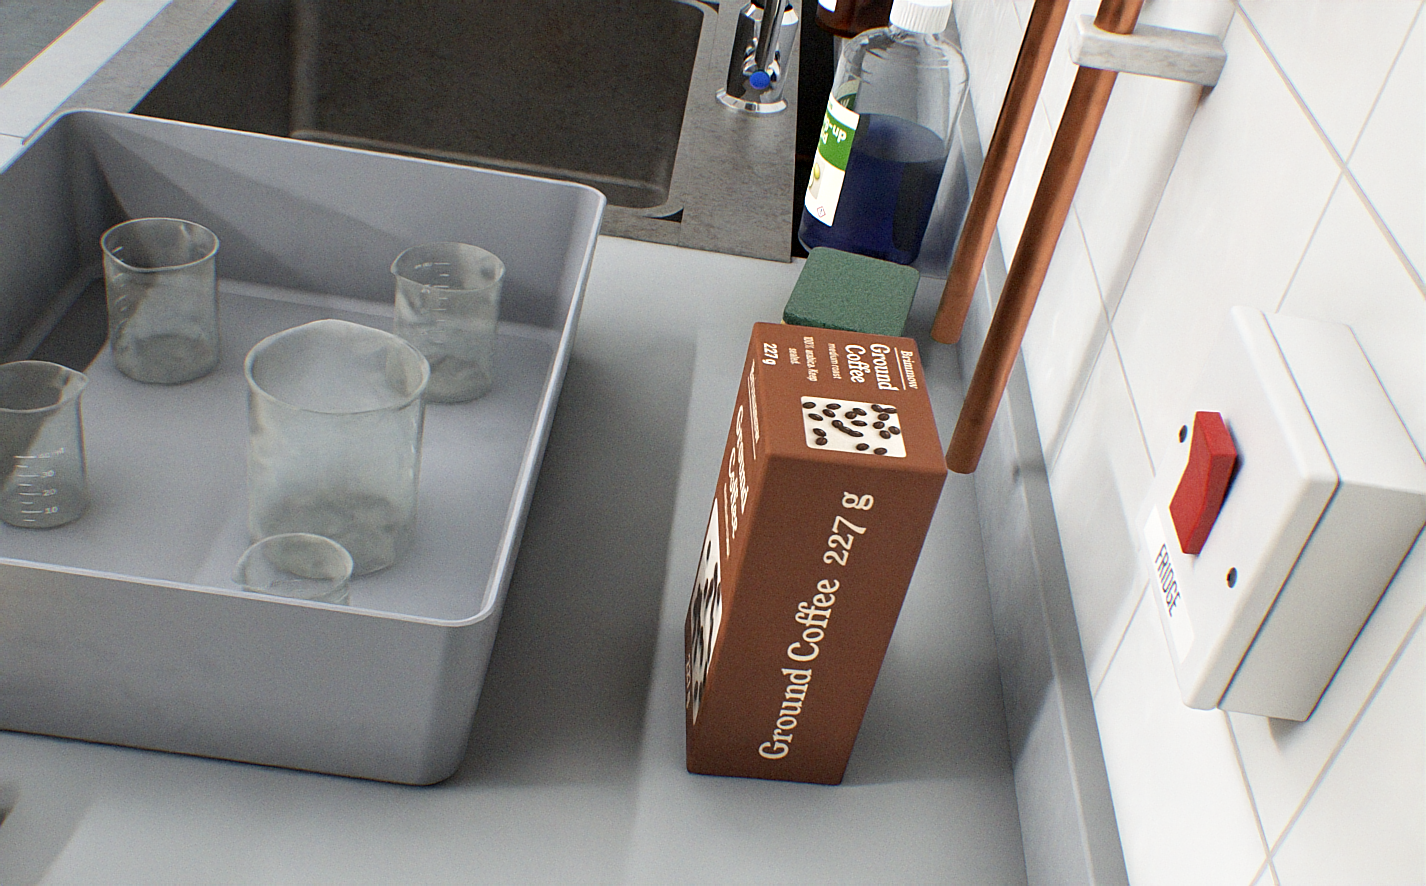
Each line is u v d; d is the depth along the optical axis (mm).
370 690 553
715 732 604
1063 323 748
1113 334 663
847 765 636
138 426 744
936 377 900
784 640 573
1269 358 413
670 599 704
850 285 910
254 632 536
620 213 1005
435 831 577
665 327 901
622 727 635
